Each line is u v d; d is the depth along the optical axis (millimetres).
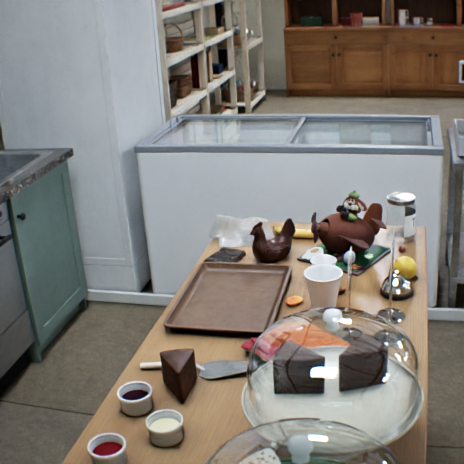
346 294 1759
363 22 8158
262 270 1904
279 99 8446
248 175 3356
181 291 1834
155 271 3685
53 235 3321
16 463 2544
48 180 3240
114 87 3372
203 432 1282
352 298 1737
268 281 1848
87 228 3675
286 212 3383
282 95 8663
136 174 3698
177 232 3565
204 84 6309
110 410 1360
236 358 1517
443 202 4873
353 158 3202
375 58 8106
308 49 8254
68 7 3227
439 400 2768
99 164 3513
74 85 3378
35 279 3160
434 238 3255
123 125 3502
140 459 1216
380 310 1657
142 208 3798
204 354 1540
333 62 8244
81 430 2737
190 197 3473
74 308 3539
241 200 3415
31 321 3152
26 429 2748
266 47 8866
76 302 3560
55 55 3339
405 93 8239
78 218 3665
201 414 1335
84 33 3261
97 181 3553
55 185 3325
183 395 1368
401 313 1634
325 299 1625
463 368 2965
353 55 8155
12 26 3331
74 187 3598
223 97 8000
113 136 3432
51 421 2798
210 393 1400
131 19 3529
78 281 3596
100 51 3276
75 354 3294
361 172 3219
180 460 1209
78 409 2874
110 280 3764
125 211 3579
